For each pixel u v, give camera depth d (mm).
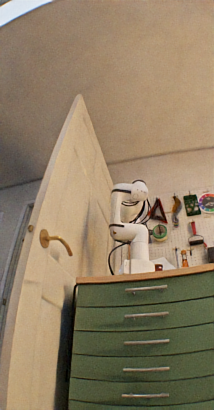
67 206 984
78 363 604
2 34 1246
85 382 553
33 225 707
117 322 672
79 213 1120
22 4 1015
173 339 582
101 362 592
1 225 2284
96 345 635
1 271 1865
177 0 1021
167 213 1744
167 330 608
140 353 582
